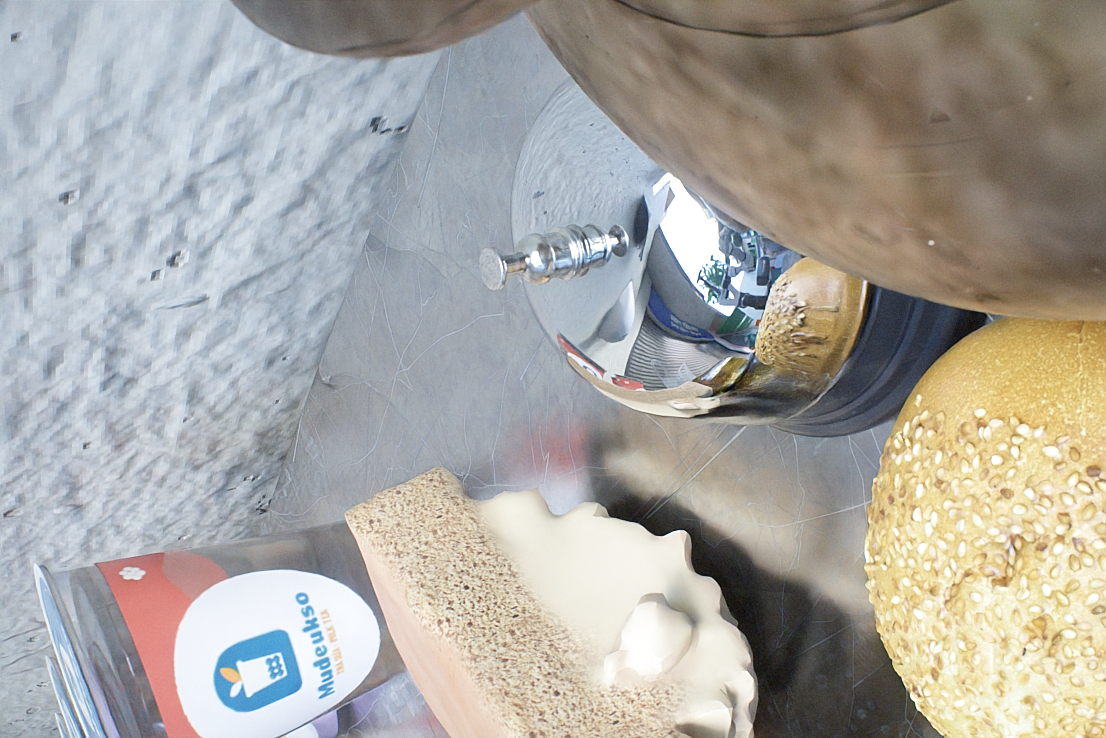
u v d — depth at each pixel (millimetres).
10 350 339
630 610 242
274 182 339
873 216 87
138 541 522
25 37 236
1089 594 130
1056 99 66
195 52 272
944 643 152
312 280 400
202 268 359
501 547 269
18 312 325
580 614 244
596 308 177
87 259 322
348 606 384
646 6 89
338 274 405
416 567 262
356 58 63
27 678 616
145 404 415
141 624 344
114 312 353
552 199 179
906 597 156
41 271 314
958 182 77
